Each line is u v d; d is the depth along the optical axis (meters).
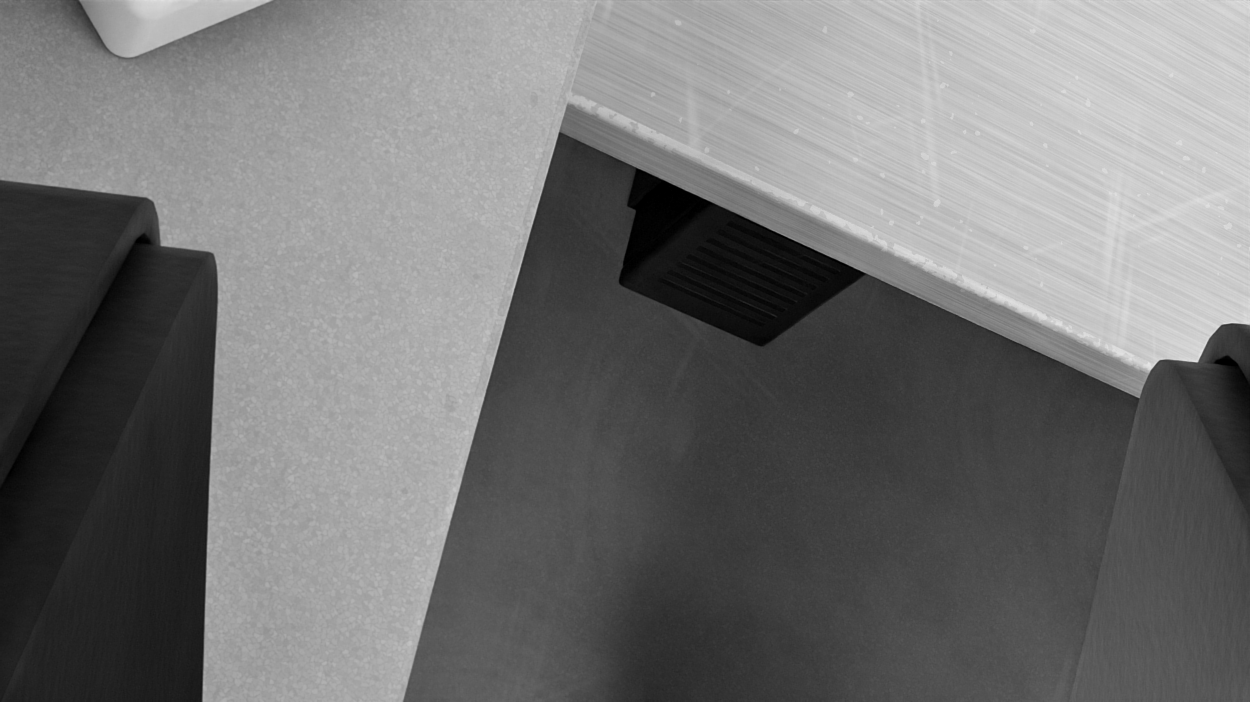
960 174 1.001
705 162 0.921
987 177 1.010
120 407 0.052
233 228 0.555
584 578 1.625
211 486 0.525
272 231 0.561
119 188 0.540
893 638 1.766
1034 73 1.054
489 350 0.586
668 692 1.629
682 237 1.211
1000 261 0.994
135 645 0.055
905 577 1.797
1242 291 1.079
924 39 1.020
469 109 0.612
